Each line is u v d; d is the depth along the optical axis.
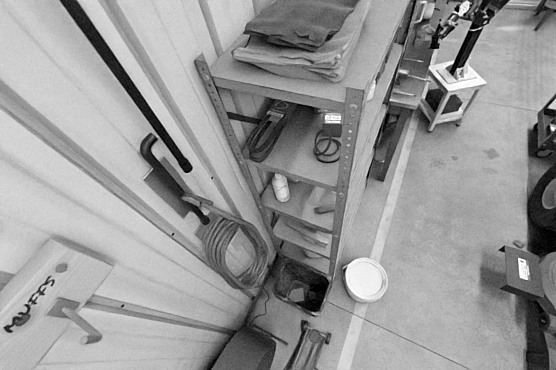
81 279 0.512
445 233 1.908
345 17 0.593
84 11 0.382
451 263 1.789
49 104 0.413
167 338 0.930
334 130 0.917
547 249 1.761
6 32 0.347
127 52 0.499
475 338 1.543
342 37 0.631
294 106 1.015
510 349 1.495
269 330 1.703
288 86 0.597
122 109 0.524
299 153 0.923
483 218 1.934
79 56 0.430
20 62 0.368
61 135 0.448
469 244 1.844
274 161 0.917
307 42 0.574
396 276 1.787
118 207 0.583
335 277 1.834
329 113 0.923
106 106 0.493
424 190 2.122
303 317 1.720
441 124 2.484
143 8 0.501
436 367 1.492
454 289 1.699
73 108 0.445
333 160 0.876
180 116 0.679
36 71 0.387
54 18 0.387
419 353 1.537
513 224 1.881
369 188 2.197
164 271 0.798
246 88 0.640
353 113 0.551
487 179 2.105
